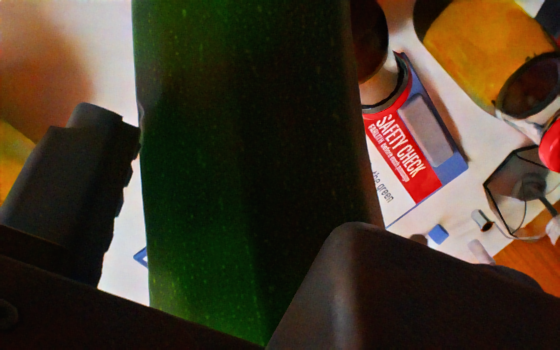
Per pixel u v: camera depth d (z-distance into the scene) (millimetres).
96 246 103
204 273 137
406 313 63
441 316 64
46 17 429
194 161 135
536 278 762
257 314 134
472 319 66
